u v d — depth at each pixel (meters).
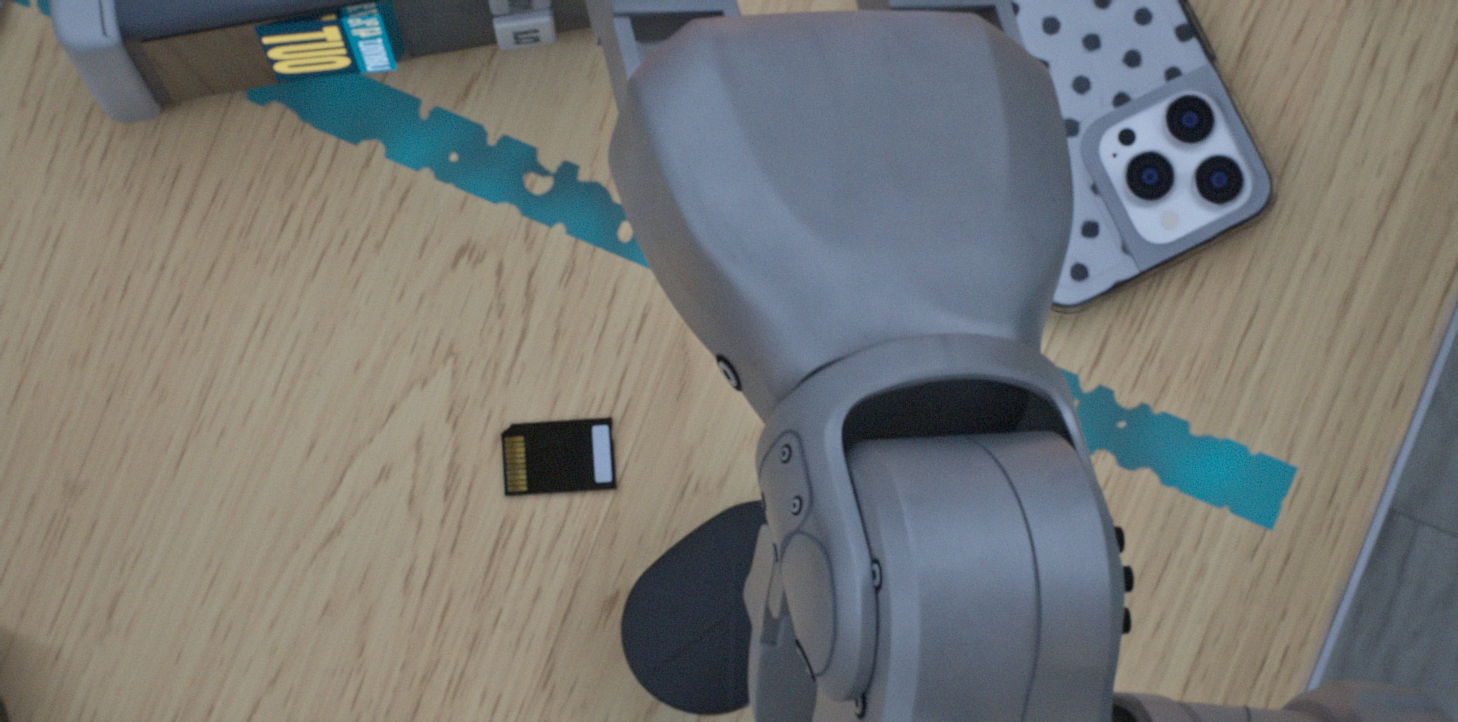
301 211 1.013
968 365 0.658
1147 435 1.011
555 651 1.009
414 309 1.012
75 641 1.009
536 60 1.015
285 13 0.942
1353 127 1.014
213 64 0.972
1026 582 0.638
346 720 1.008
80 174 1.014
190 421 1.011
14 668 1.009
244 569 1.010
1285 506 1.010
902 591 0.634
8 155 1.014
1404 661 1.867
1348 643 1.867
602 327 1.012
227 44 0.956
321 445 1.011
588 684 1.009
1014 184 0.696
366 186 1.014
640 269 1.013
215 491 1.011
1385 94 1.014
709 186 0.686
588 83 1.015
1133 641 1.009
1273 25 1.015
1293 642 1.009
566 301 1.012
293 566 1.010
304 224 1.013
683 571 0.984
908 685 0.637
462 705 1.009
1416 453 1.870
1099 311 1.012
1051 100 0.717
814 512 0.654
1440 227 1.013
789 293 0.675
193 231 1.013
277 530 1.010
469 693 1.009
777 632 0.744
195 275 1.013
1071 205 0.704
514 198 1.013
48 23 1.015
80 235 1.013
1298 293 1.012
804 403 0.664
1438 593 1.868
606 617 1.009
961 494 0.642
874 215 0.684
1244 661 1.009
